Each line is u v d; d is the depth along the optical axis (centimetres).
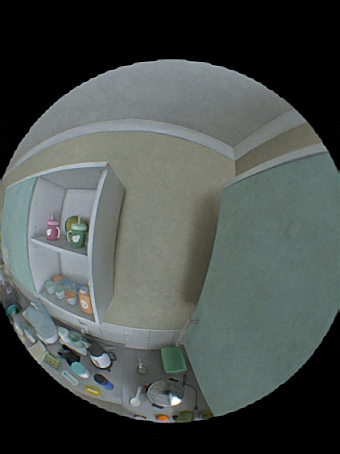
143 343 65.1
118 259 54.9
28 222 19.1
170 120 40.4
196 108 28.0
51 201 32.2
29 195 16.1
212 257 29.9
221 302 21.7
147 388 23.6
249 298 14.7
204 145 54.1
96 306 30.7
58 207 39.4
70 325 51.4
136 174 51.0
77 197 45.2
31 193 16.8
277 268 10.9
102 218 32.3
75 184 36.6
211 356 16.5
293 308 6.2
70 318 51.2
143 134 47.2
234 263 20.9
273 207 12.5
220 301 22.1
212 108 25.3
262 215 15.0
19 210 14.4
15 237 14.7
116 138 44.3
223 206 27.7
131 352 59.0
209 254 64.0
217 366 12.9
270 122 15.7
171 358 52.0
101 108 21.9
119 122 38.3
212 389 8.1
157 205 55.3
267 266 12.9
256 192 16.2
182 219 58.5
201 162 56.2
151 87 14.5
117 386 20.7
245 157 48.5
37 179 17.4
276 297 9.6
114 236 49.5
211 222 61.8
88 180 33.6
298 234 8.0
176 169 54.4
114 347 57.3
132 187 51.7
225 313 19.2
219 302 22.3
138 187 52.3
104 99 15.4
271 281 11.4
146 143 48.8
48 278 33.9
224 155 58.1
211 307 24.7
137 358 54.2
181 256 60.9
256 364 6.0
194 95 19.0
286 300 7.8
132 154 48.6
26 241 18.7
